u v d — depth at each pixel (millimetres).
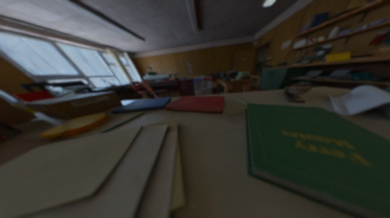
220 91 2400
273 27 2772
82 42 2718
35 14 1668
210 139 153
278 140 109
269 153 94
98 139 158
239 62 4117
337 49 1504
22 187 91
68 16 1795
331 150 90
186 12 2028
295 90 257
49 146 154
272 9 2239
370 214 58
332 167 76
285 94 324
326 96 288
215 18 2364
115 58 3579
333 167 76
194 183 93
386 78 973
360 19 1262
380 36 1110
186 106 273
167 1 1685
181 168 103
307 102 258
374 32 1169
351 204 56
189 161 118
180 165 104
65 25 2042
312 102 255
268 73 2342
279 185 83
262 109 195
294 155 89
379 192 59
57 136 200
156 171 100
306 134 114
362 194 59
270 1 1872
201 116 240
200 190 87
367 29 1142
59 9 1616
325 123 130
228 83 1373
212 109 239
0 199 83
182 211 75
